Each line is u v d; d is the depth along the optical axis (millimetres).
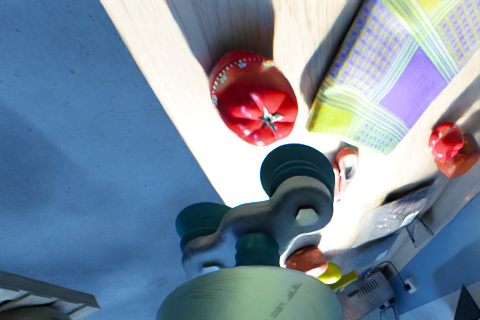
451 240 902
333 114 243
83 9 476
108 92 658
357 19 177
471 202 732
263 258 81
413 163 486
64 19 469
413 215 663
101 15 505
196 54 147
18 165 649
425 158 495
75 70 564
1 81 483
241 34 152
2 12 405
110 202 973
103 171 849
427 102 307
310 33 176
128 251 1271
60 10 453
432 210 867
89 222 984
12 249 843
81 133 701
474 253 838
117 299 1554
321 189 86
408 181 553
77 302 1214
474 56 296
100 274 1277
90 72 589
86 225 986
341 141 312
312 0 155
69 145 706
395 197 597
